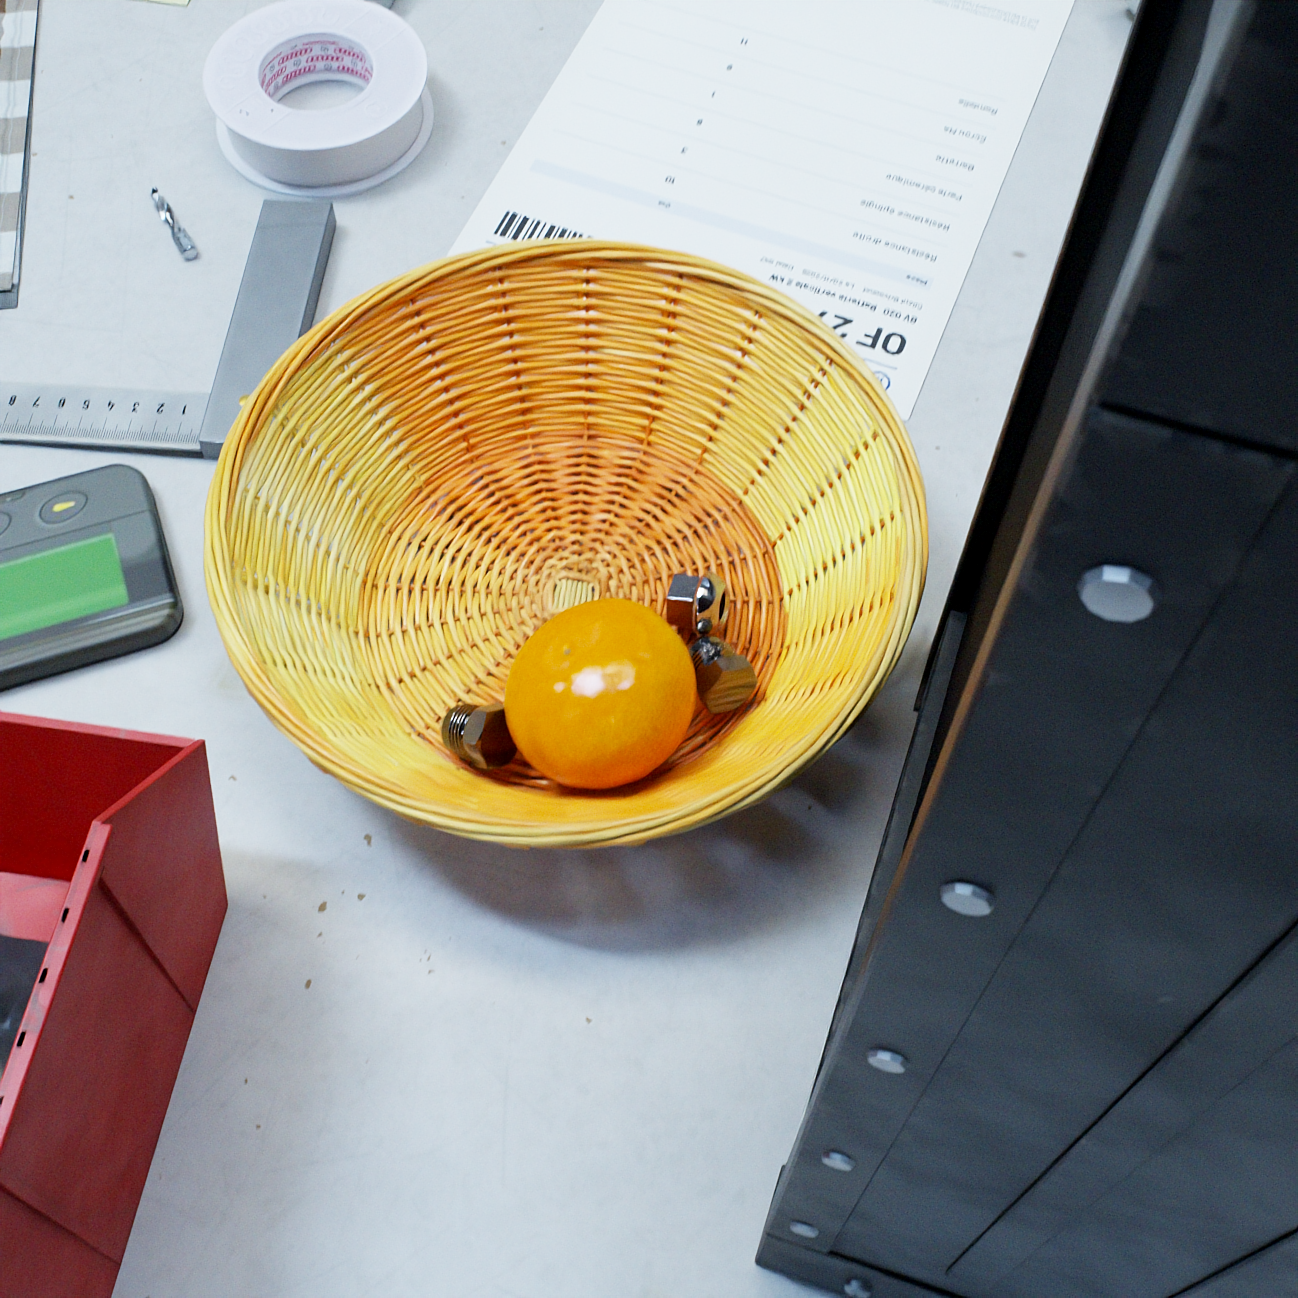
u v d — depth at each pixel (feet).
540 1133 1.689
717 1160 1.679
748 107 2.456
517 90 2.467
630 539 2.035
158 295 2.248
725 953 1.791
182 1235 1.631
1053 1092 0.931
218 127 2.406
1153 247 0.394
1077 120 2.460
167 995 1.643
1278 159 0.360
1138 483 0.465
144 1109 1.621
